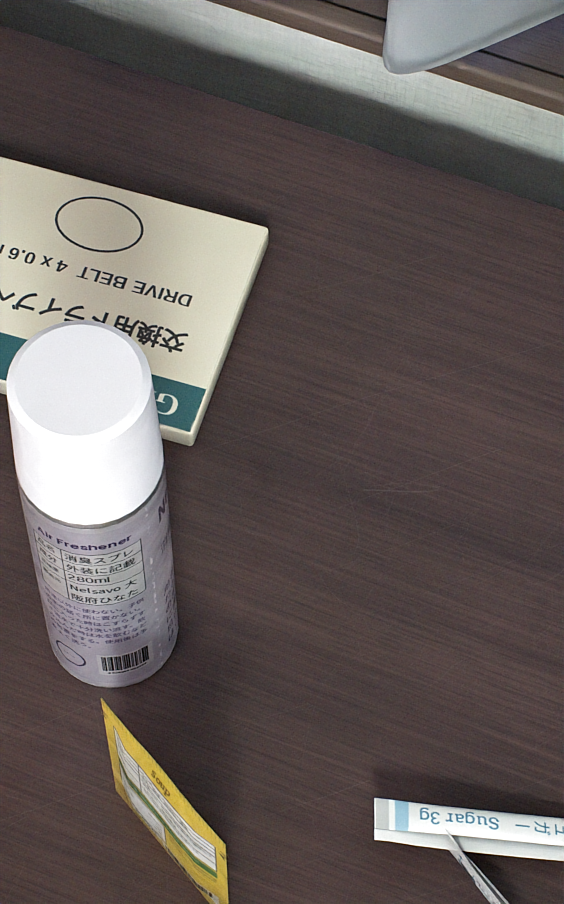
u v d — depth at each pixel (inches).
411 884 36.35
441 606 38.55
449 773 37.20
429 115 45.44
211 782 37.11
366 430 40.07
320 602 38.57
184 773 37.17
